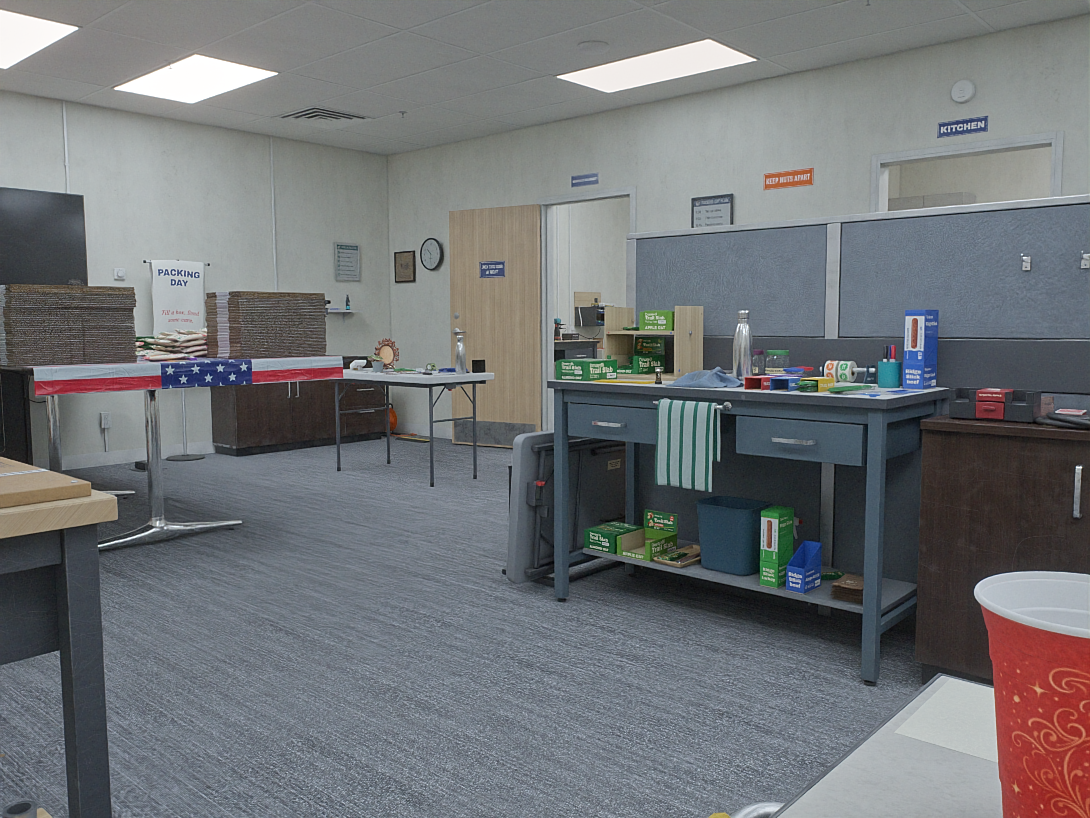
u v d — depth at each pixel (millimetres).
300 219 8027
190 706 2538
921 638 2596
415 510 5181
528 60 5569
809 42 5231
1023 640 336
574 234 9331
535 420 7530
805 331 3274
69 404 6668
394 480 6172
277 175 7832
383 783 2110
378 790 2078
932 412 2914
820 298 3226
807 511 3319
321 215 8187
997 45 5057
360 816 1969
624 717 2457
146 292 7044
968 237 2879
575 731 2374
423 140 7999
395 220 8687
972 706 510
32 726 2416
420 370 5953
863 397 2588
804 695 2598
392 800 2035
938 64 5274
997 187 7207
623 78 5952
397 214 8660
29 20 4774
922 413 2846
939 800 411
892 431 2799
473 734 2359
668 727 2396
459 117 7108
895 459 3087
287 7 4620
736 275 3446
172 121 7118
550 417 7613
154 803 2025
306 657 2907
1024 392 2529
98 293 3672
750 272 3405
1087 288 2668
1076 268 2683
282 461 7040
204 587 3683
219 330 4229
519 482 3521
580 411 3340
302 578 3808
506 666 2825
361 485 5986
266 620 3271
